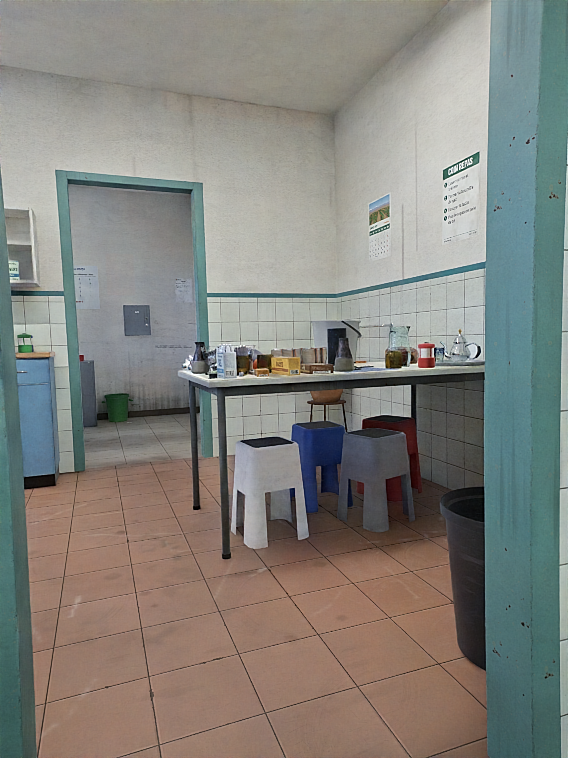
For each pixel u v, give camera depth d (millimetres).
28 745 739
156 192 6227
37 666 1480
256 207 4040
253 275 4067
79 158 3591
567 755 1048
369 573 1982
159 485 3276
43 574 2061
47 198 3539
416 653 1484
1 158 3435
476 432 2802
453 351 2622
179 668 1444
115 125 3656
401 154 3347
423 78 3103
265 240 4082
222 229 3959
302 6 2865
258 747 1164
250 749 1159
